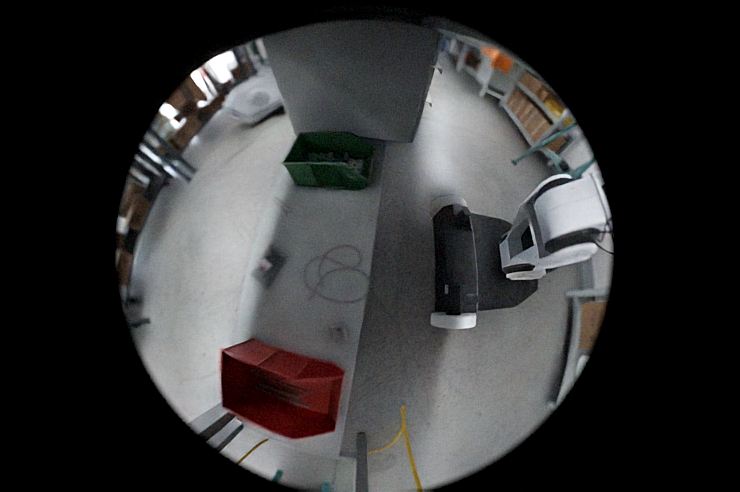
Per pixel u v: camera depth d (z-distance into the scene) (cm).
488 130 114.9
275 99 100.1
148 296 64.7
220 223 82.2
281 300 54.3
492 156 102.2
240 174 92.9
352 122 58.5
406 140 63.9
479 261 60.0
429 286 74.0
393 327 68.9
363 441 45.7
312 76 37.5
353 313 53.7
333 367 45.9
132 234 60.4
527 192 93.9
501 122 125.5
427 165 94.2
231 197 87.4
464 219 59.8
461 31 8.3
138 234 60.3
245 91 82.9
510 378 57.7
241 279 73.3
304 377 35.6
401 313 70.6
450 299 54.4
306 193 66.3
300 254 59.0
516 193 92.4
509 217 85.9
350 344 50.8
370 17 28.8
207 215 84.0
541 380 53.6
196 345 60.4
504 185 93.6
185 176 88.0
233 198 87.1
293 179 62.7
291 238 60.7
